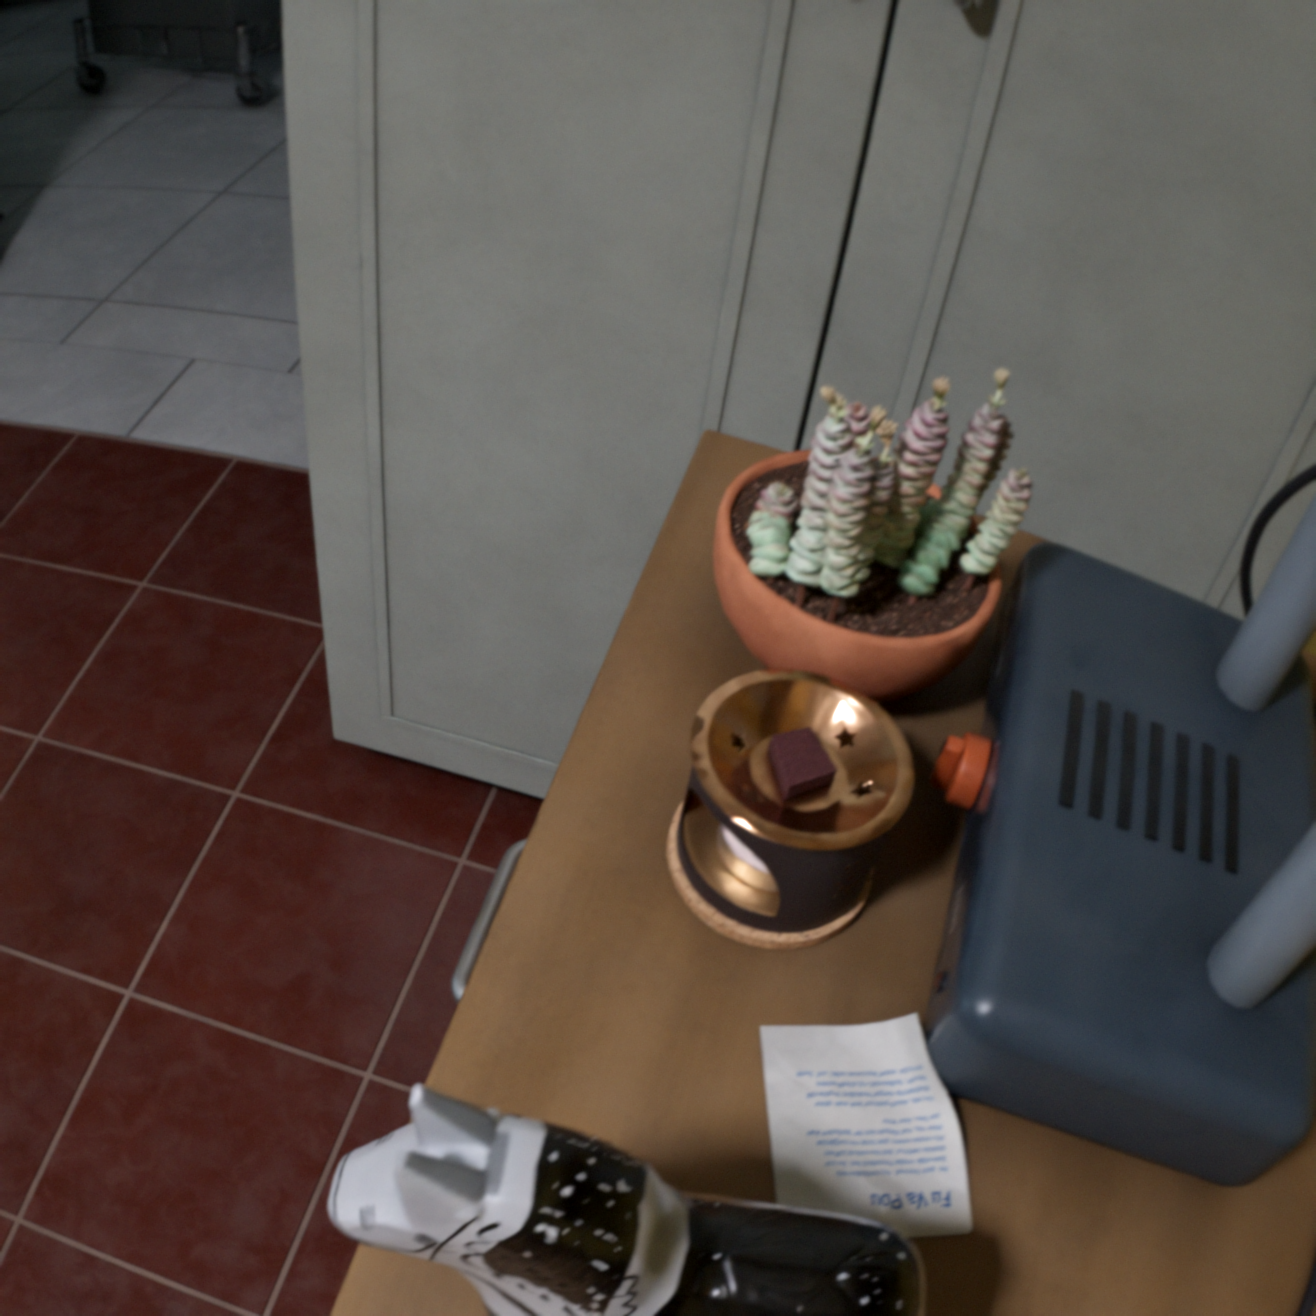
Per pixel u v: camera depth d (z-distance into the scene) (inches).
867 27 22.72
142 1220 49.06
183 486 66.29
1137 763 19.27
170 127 87.96
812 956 20.41
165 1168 50.00
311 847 56.43
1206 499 30.99
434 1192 11.86
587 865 20.94
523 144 28.82
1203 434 29.25
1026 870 18.23
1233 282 24.83
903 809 18.47
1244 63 19.06
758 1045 19.72
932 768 22.14
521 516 41.12
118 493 66.04
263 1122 51.00
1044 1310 18.07
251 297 74.83
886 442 18.13
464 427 38.48
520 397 36.80
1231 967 17.06
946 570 20.78
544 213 30.70
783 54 24.15
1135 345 27.87
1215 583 33.17
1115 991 17.44
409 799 57.67
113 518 65.14
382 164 30.43
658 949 20.34
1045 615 20.61
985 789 19.75
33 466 67.15
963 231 27.02
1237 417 28.26
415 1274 18.02
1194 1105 17.11
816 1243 13.56
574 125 27.89
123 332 73.10
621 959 20.24
